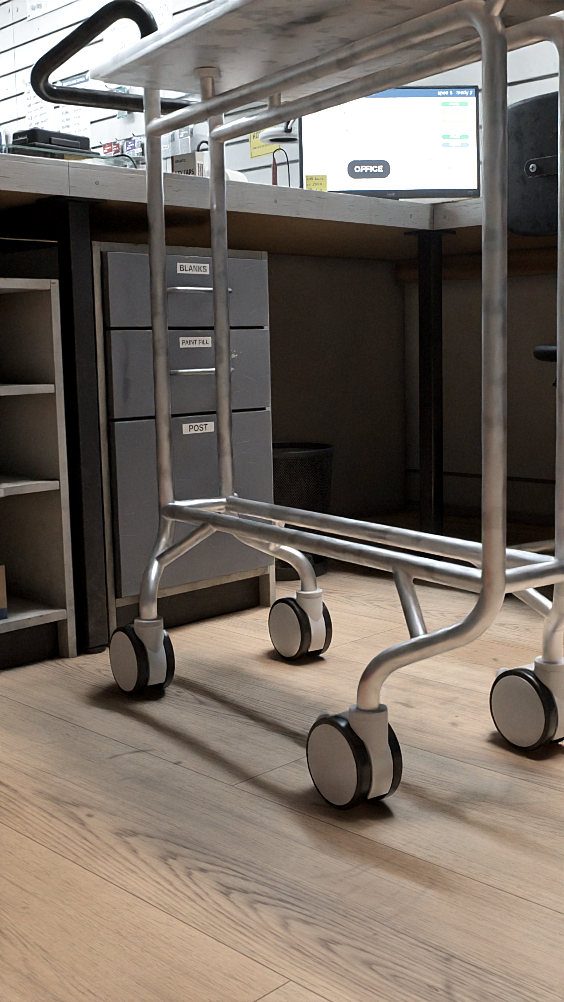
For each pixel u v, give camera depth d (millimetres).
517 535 2964
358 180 3014
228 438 1799
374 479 3349
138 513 1932
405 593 1244
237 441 2085
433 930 976
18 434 1907
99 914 1018
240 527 1557
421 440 2548
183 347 1974
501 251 1109
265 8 1263
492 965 918
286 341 3036
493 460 1137
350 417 3248
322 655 1859
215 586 2139
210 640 1971
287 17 1300
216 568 2074
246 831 1187
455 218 2382
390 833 1174
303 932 978
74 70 4432
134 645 1627
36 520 1897
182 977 912
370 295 3268
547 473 3095
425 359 2513
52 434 1833
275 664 1813
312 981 902
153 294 1705
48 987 901
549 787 1285
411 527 3134
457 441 3302
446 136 3018
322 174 3008
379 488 3369
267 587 2208
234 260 2043
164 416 1729
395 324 3360
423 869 1091
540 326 3057
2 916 1017
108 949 957
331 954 942
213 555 2066
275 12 1279
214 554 2067
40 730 1520
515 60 3017
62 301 1832
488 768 1347
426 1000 871
